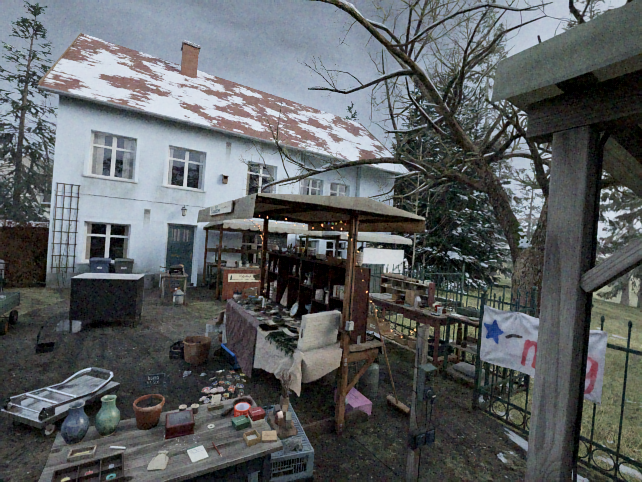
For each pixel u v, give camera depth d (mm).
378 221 3684
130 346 4597
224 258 10564
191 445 1494
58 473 1238
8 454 2276
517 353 3033
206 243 10041
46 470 1261
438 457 2634
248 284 8453
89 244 8726
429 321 4427
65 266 8284
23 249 7921
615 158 962
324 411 3238
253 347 3460
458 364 4214
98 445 1438
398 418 3202
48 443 2434
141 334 5155
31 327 5052
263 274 4857
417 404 2179
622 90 511
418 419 2184
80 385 3034
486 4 3568
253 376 3929
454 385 4080
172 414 1630
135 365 3975
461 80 5031
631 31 423
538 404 592
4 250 7829
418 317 4604
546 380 583
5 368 3595
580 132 560
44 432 2487
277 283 4537
